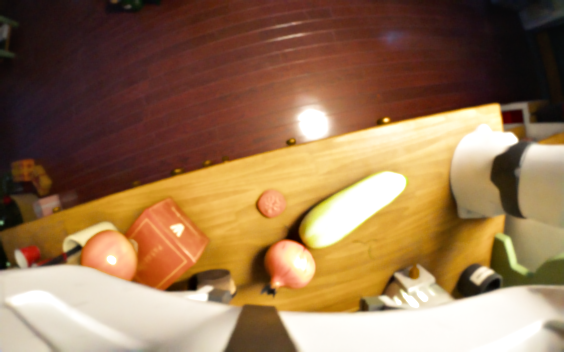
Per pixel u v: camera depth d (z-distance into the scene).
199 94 1.129
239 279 0.350
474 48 1.093
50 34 1.006
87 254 0.191
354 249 0.346
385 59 1.115
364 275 0.354
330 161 0.326
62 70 1.063
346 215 0.278
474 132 0.321
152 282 0.270
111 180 1.182
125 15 1.036
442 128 0.322
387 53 1.110
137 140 1.154
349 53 1.110
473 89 1.137
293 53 1.108
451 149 0.327
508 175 0.209
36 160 1.145
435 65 1.118
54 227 0.335
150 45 1.078
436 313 0.051
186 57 1.097
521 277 0.262
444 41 1.092
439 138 0.324
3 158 1.126
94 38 1.046
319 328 0.051
